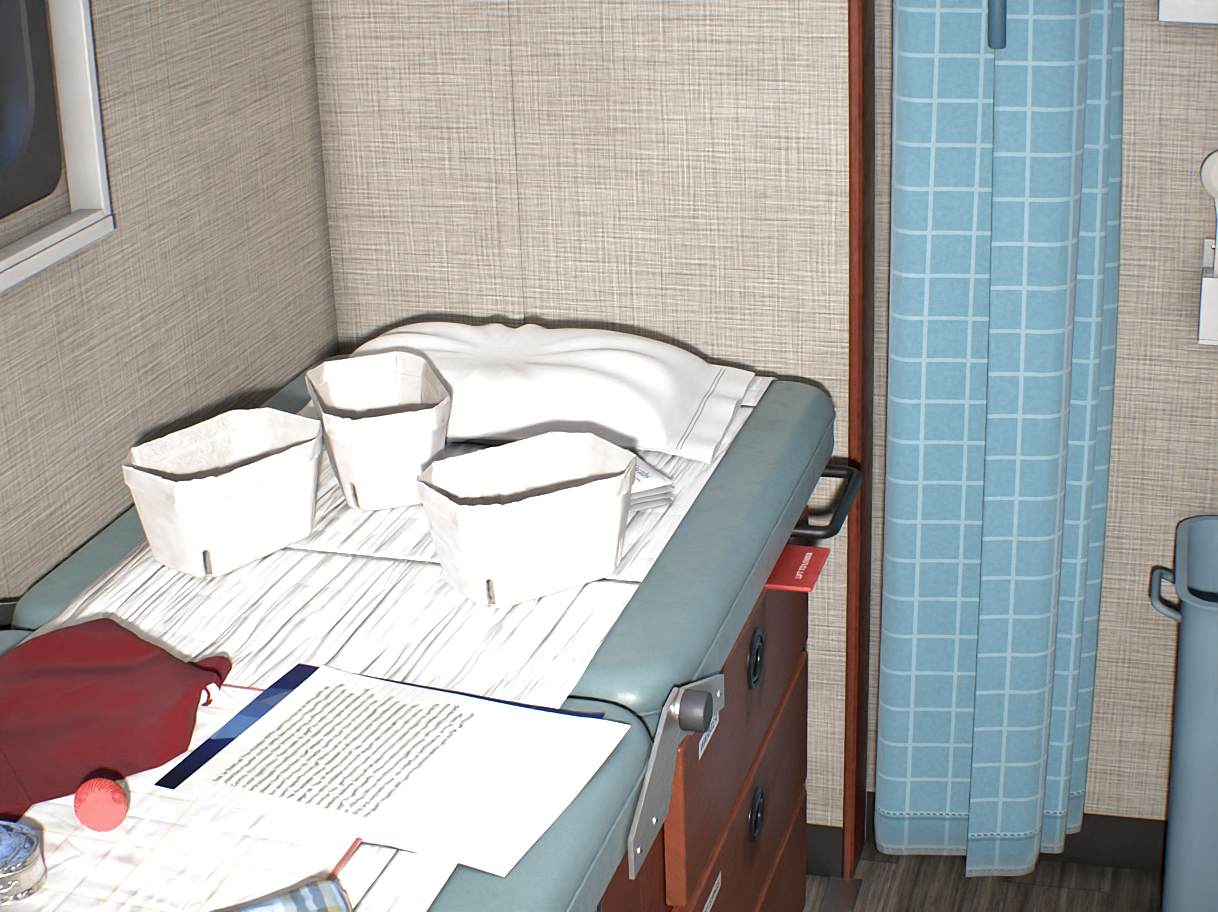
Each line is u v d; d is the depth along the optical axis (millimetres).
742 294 2448
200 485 1759
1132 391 2453
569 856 1388
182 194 2190
